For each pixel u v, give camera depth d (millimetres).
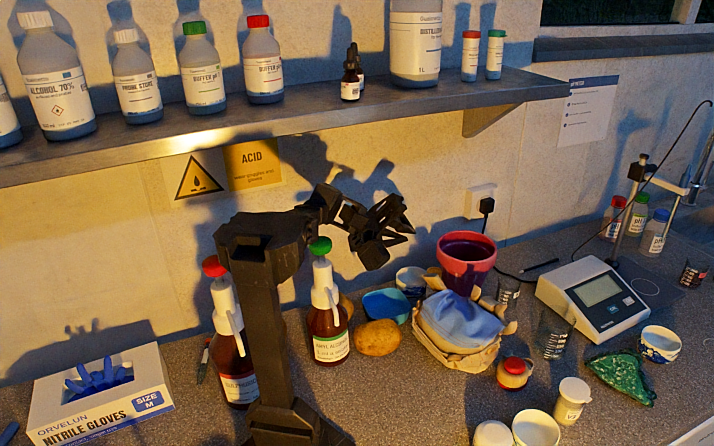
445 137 1037
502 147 1124
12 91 644
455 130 1039
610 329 892
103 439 719
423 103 716
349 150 951
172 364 876
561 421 731
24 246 759
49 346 869
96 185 766
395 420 758
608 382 787
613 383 781
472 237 1079
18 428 736
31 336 842
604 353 873
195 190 848
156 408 757
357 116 680
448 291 886
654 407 751
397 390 817
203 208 876
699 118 1444
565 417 720
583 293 950
